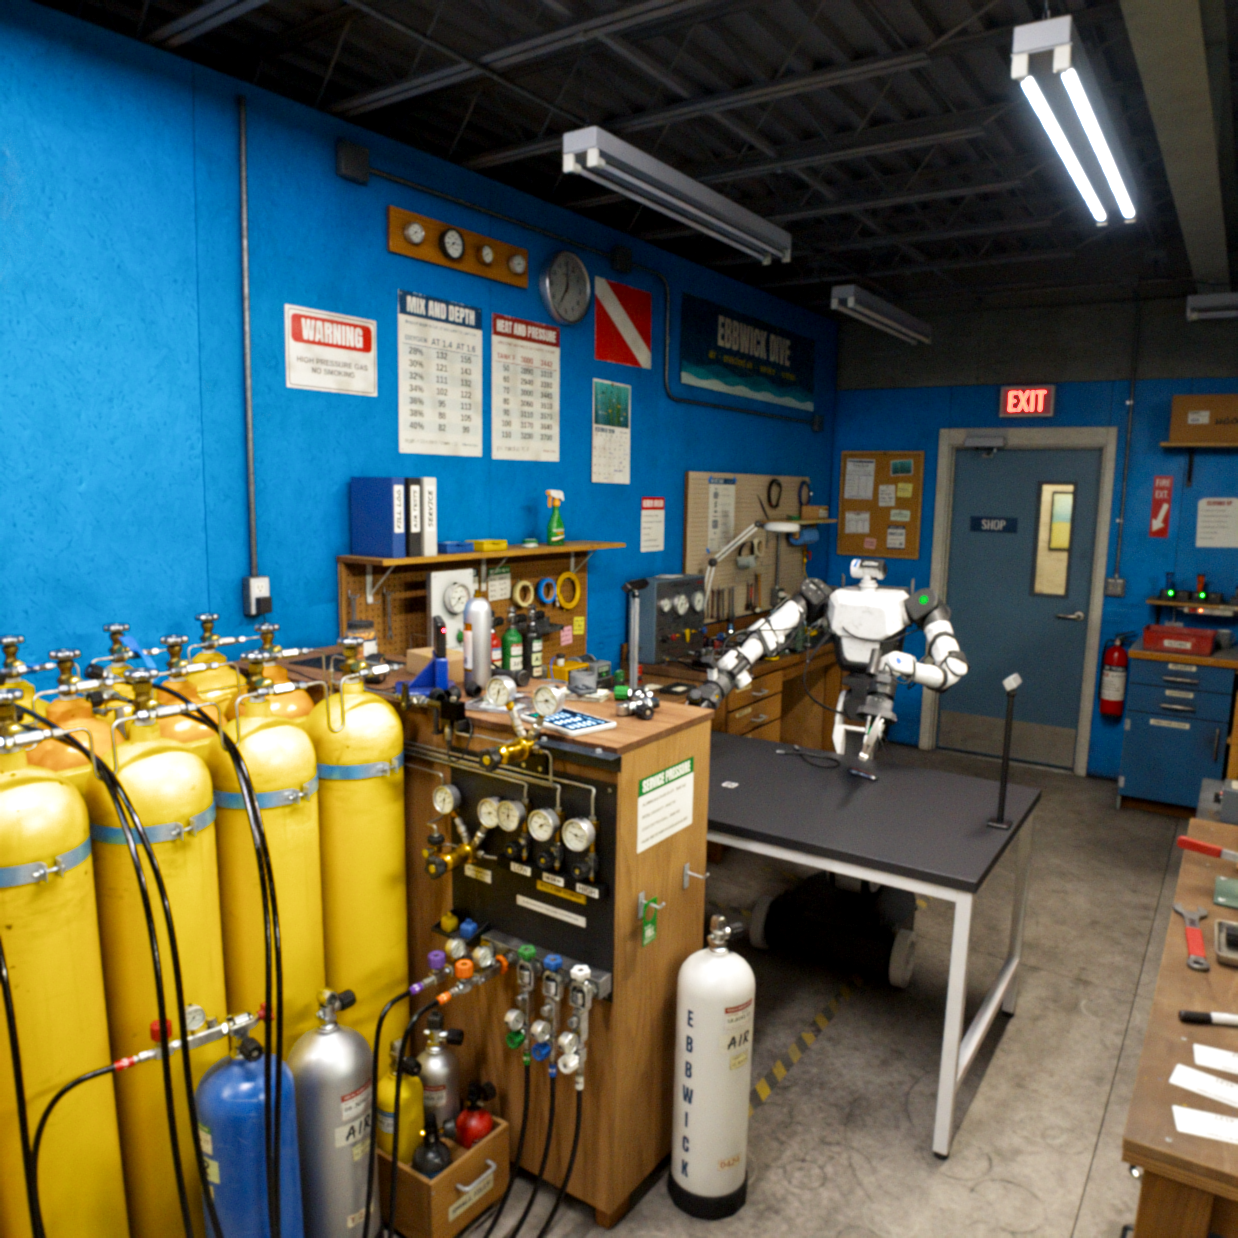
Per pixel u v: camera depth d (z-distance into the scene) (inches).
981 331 229.43
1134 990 127.61
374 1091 74.42
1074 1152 95.29
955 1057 92.30
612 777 77.78
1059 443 221.55
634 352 172.08
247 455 108.20
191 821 68.94
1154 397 209.43
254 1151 66.09
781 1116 101.20
